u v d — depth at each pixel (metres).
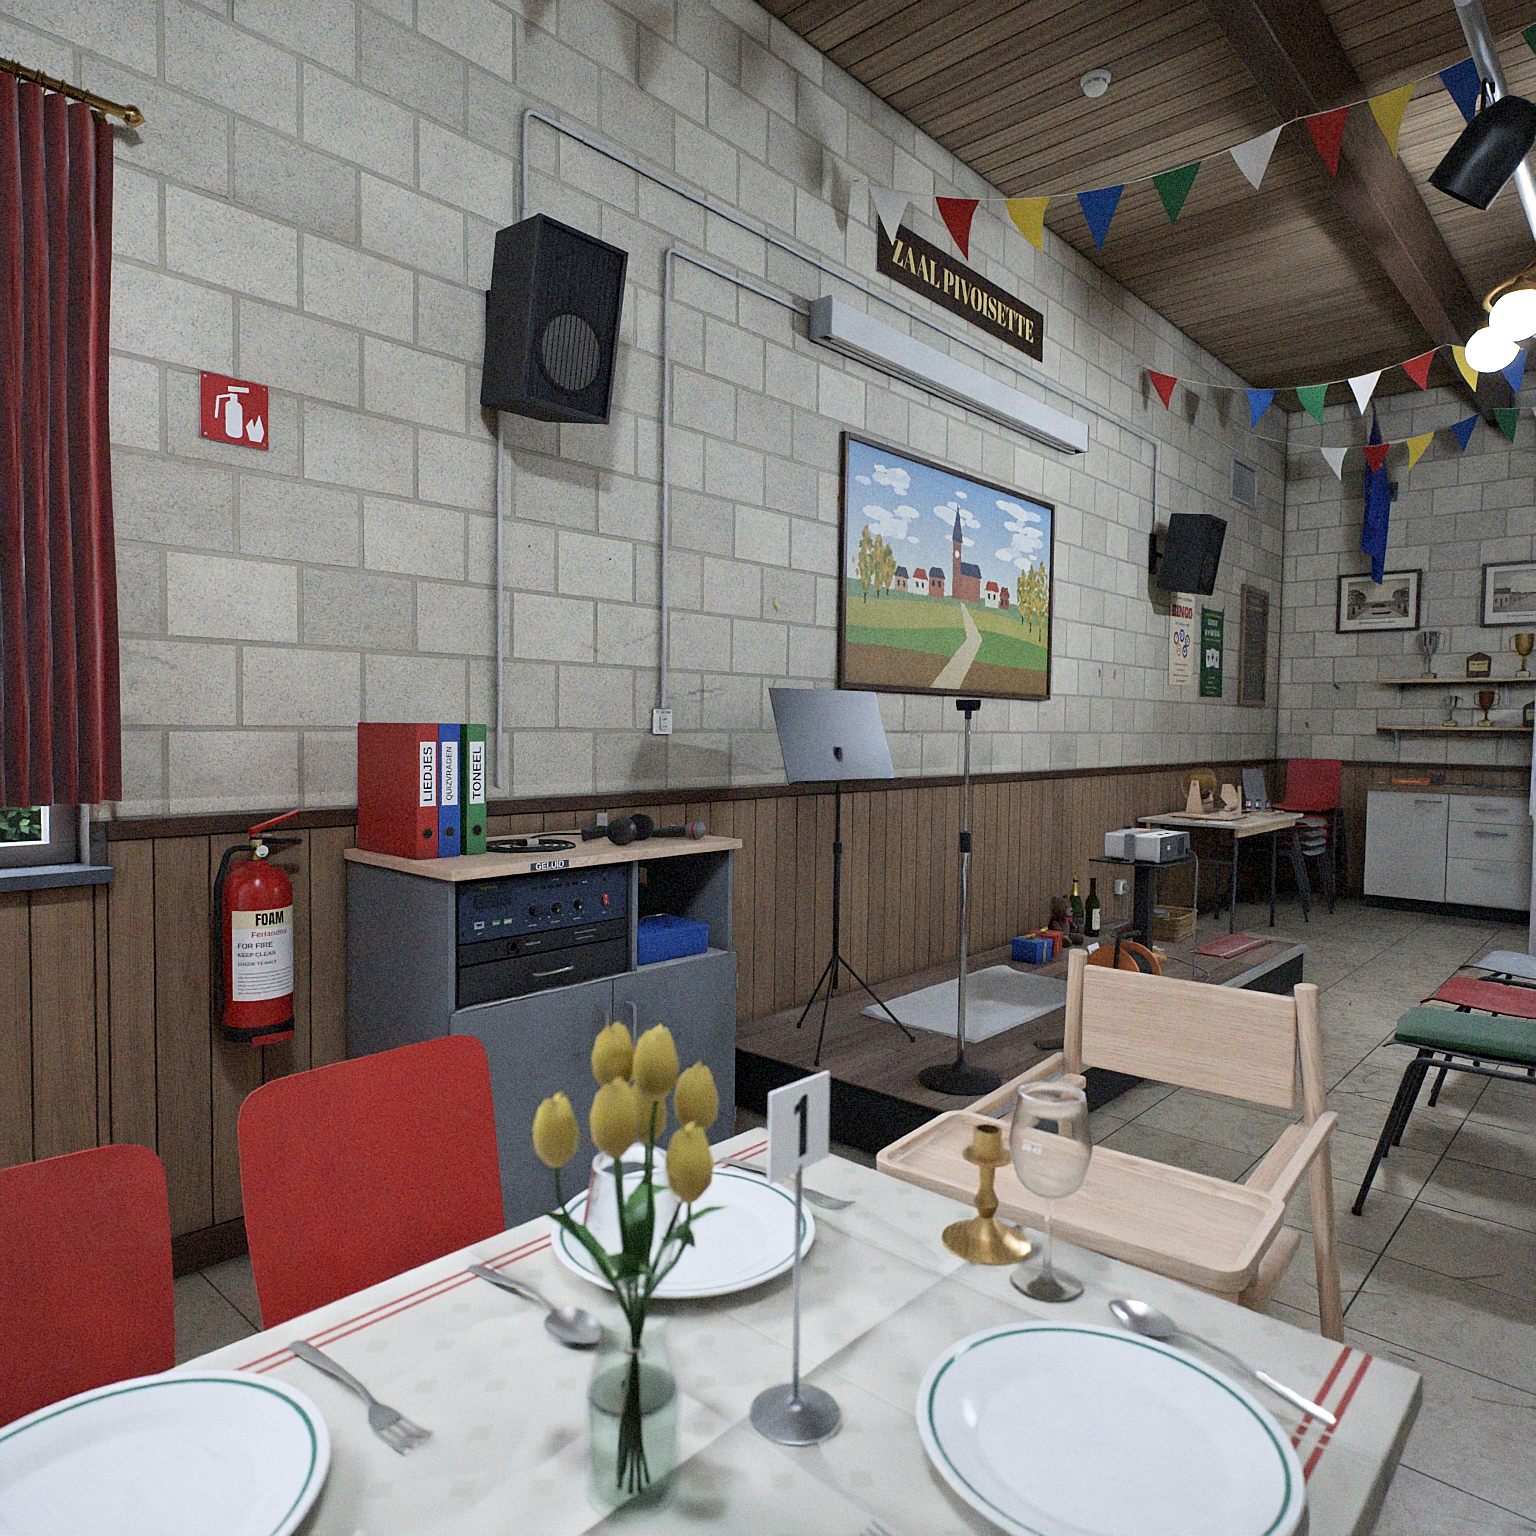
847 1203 1.149
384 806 2.490
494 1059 2.352
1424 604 7.557
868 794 4.229
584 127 3.070
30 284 1.990
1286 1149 1.384
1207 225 5.126
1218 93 4.060
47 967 2.142
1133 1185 1.235
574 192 3.049
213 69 2.316
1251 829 6.043
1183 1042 1.553
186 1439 0.758
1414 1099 3.156
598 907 2.593
